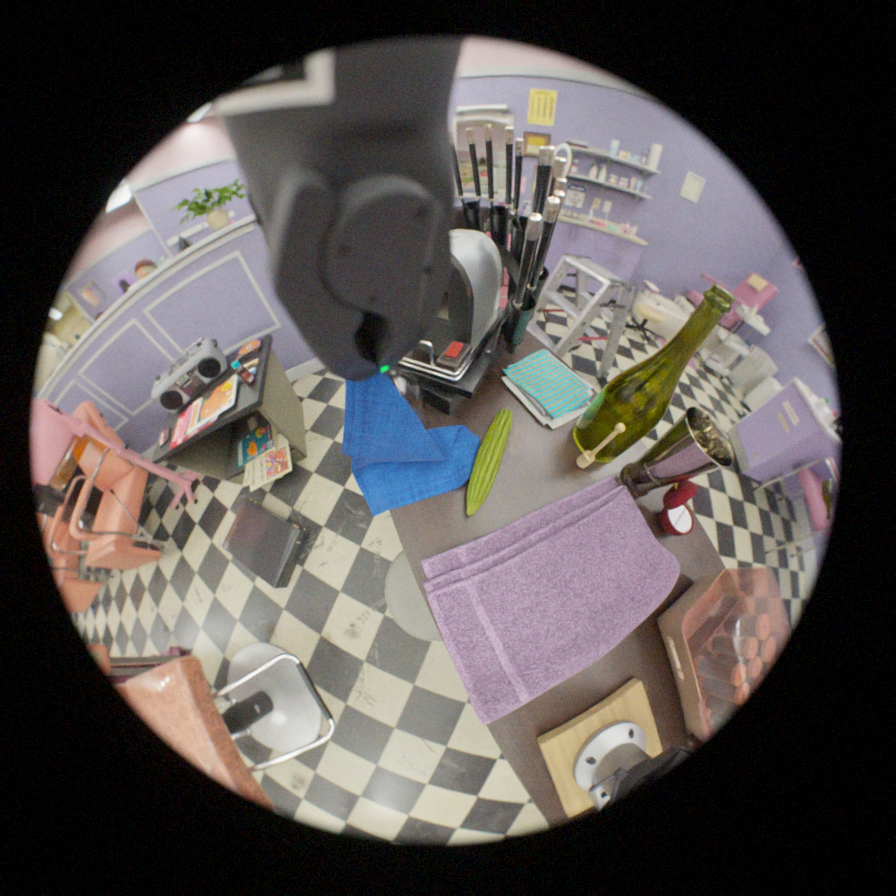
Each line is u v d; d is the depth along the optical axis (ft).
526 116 3.310
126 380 2.536
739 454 3.005
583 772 0.255
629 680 0.485
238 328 3.516
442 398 1.141
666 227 4.357
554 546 0.767
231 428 3.843
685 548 0.735
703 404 4.224
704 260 4.314
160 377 2.097
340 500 3.482
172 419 2.331
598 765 0.251
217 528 3.176
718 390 4.530
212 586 2.593
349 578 2.830
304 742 1.392
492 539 0.844
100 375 2.009
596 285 6.715
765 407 2.346
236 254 2.482
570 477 1.009
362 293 0.203
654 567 0.647
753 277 2.850
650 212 4.285
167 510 3.320
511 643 0.599
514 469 1.052
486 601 0.687
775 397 2.067
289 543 2.793
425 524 0.937
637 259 5.157
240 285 2.935
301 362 4.950
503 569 0.740
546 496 0.969
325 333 0.228
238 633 2.236
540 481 1.010
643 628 0.594
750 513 2.498
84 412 1.513
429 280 0.235
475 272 0.939
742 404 4.189
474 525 0.924
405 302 0.254
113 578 2.189
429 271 0.216
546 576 0.714
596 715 0.409
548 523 0.859
